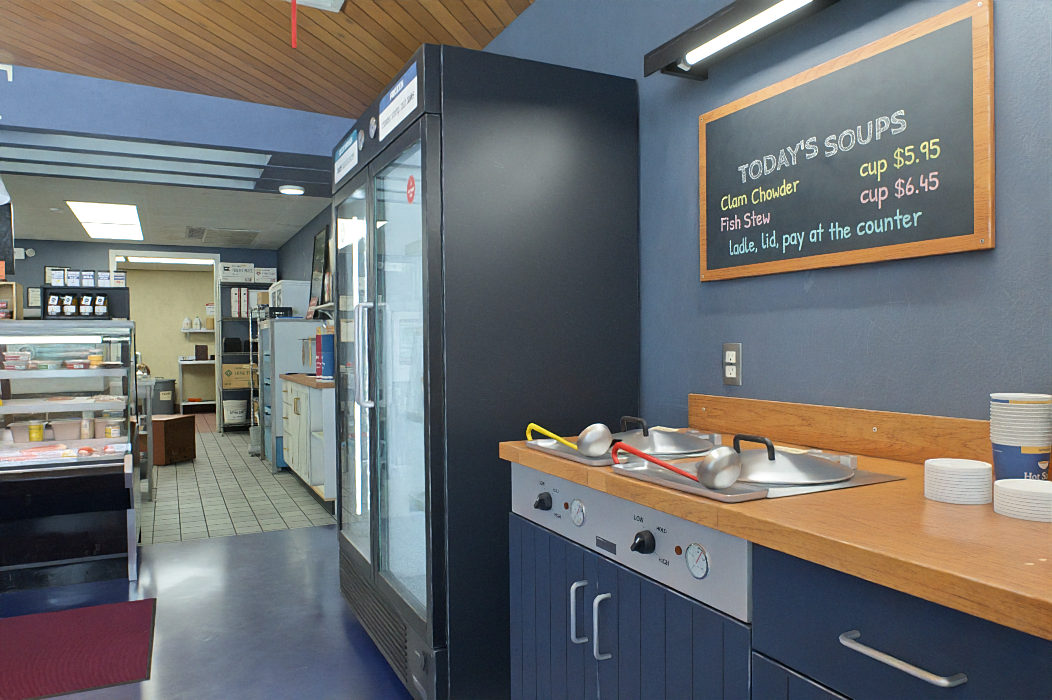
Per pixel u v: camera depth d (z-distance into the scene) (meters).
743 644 1.106
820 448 1.699
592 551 1.507
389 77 3.874
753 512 1.077
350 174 2.822
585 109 2.233
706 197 2.032
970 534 0.939
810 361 1.740
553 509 1.653
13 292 3.682
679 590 1.248
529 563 1.763
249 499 5.467
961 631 0.798
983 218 1.341
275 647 2.789
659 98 2.251
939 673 0.821
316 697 2.390
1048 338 1.263
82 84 3.928
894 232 1.507
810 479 1.252
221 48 3.538
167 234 8.470
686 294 2.151
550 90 2.179
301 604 3.252
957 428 1.397
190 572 3.717
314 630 2.954
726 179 1.958
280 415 6.556
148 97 4.073
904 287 1.513
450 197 2.042
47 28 3.339
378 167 2.457
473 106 2.069
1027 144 1.288
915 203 1.463
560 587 1.625
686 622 1.229
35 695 2.387
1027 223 1.291
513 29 3.176
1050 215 1.256
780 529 1.010
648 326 2.323
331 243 6.695
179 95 4.143
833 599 0.954
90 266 8.974
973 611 0.765
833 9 1.659
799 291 1.766
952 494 1.117
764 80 1.856
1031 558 0.832
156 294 12.419
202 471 6.690
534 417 2.167
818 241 1.685
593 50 2.590
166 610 3.182
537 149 2.162
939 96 1.412
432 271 2.024
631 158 2.311
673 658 1.262
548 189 2.179
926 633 0.835
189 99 4.167
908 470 1.402
